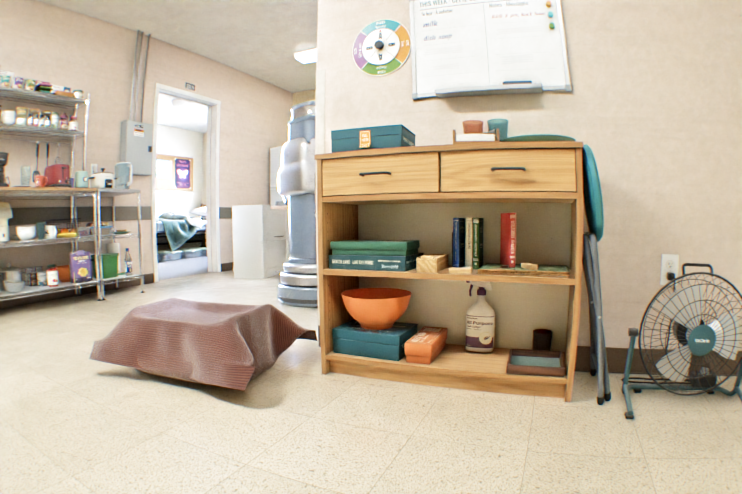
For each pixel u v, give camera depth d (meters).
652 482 0.740
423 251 1.679
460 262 1.523
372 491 0.830
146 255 3.965
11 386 1.197
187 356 1.355
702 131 1.215
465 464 0.924
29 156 2.687
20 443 0.845
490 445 1.006
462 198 1.313
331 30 1.750
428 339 1.482
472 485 0.835
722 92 1.157
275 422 1.156
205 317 1.600
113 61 3.323
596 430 1.021
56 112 2.671
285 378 1.515
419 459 0.958
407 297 1.532
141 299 3.100
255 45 4.293
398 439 1.063
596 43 1.333
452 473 0.889
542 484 0.810
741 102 1.128
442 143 1.619
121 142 3.547
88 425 1.020
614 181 1.379
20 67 2.453
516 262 1.541
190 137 8.233
